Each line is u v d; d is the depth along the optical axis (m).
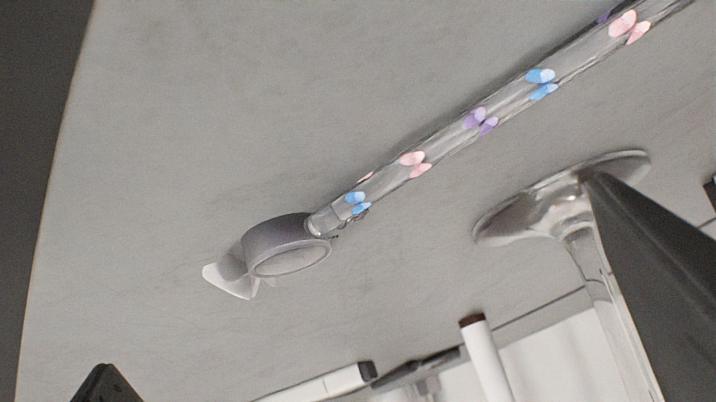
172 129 0.075
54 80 0.057
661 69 0.106
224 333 0.192
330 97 0.080
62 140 0.068
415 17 0.069
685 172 0.196
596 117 0.119
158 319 0.153
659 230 0.052
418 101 0.089
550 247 0.237
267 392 0.404
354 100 0.083
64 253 0.097
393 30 0.070
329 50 0.070
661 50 0.098
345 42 0.070
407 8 0.067
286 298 0.174
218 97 0.072
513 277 0.276
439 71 0.083
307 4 0.061
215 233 0.111
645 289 0.056
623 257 0.061
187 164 0.084
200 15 0.057
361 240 0.145
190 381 0.263
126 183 0.083
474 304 0.317
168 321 0.158
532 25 0.078
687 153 0.172
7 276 0.097
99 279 0.113
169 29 0.057
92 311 0.130
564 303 0.519
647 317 0.059
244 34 0.062
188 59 0.063
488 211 0.157
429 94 0.088
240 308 0.168
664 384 0.062
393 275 0.190
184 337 0.180
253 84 0.072
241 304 0.165
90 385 0.075
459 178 0.126
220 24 0.060
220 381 0.290
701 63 0.109
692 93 0.123
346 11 0.064
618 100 0.114
